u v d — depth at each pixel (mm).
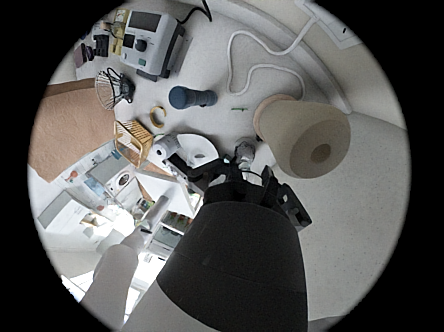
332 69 73
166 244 1563
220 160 123
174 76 182
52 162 103
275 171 271
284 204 98
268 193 77
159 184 530
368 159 67
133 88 199
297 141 74
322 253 79
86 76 161
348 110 103
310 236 107
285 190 102
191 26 102
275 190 87
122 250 139
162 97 222
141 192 3118
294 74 130
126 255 135
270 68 139
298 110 71
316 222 111
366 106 63
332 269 57
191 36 118
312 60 83
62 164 139
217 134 269
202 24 99
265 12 54
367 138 71
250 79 164
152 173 520
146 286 929
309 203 137
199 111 235
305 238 112
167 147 240
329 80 90
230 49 130
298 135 71
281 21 57
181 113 247
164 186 529
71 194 875
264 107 174
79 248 1051
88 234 1274
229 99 202
